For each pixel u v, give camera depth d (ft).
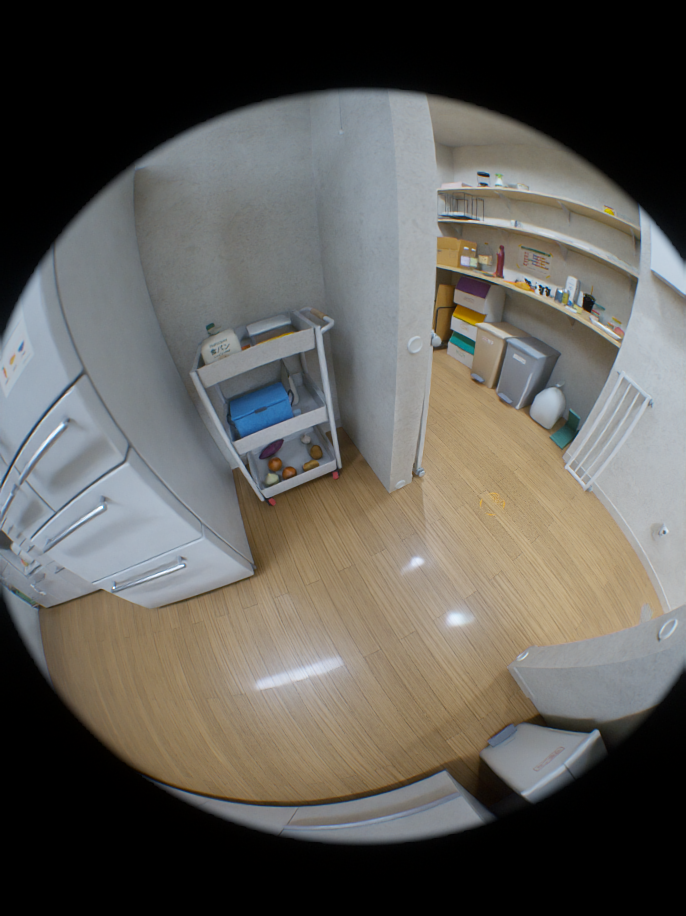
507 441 4.601
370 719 1.849
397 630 2.655
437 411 5.220
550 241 2.538
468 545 3.329
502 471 4.131
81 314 0.525
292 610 2.854
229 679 2.101
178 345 2.443
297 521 3.719
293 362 3.588
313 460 3.947
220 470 3.473
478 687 1.983
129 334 1.262
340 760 1.374
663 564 1.753
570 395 4.652
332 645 2.553
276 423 2.948
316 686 2.172
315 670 2.322
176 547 1.862
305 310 2.887
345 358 3.356
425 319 1.992
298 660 2.404
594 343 3.334
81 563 1.197
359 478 4.188
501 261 3.877
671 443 1.585
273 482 3.703
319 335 2.320
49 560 1.272
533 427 4.864
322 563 3.289
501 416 5.101
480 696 1.884
